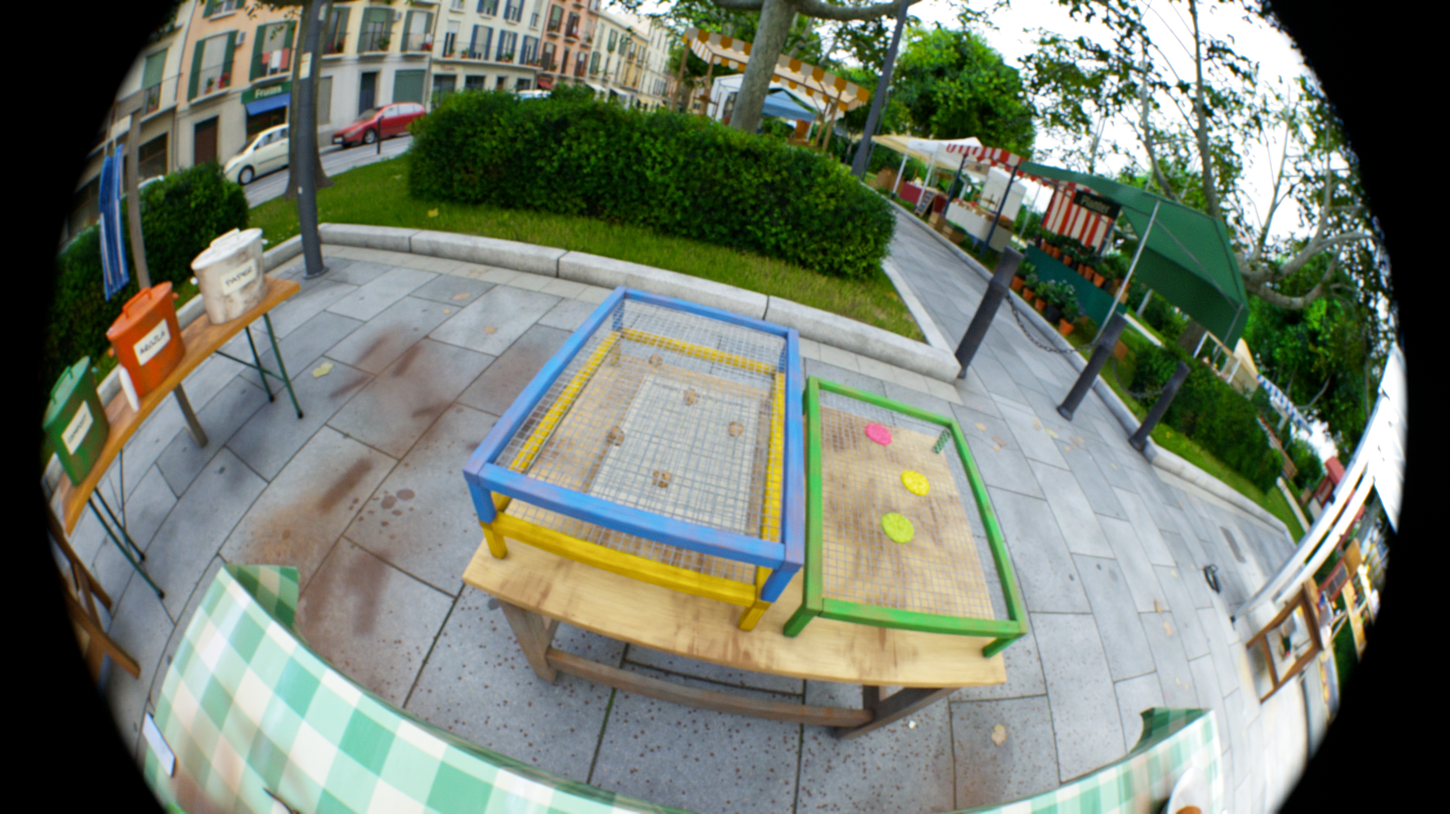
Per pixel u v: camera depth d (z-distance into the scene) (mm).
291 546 679
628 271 2072
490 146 2339
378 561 767
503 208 2665
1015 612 428
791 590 504
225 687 67
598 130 2323
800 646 444
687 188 2453
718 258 2523
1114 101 4148
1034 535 1337
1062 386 2788
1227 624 964
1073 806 107
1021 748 678
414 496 942
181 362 440
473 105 2190
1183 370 1865
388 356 1340
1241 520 2034
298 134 1142
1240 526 1921
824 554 558
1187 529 1625
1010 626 410
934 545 607
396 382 1246
